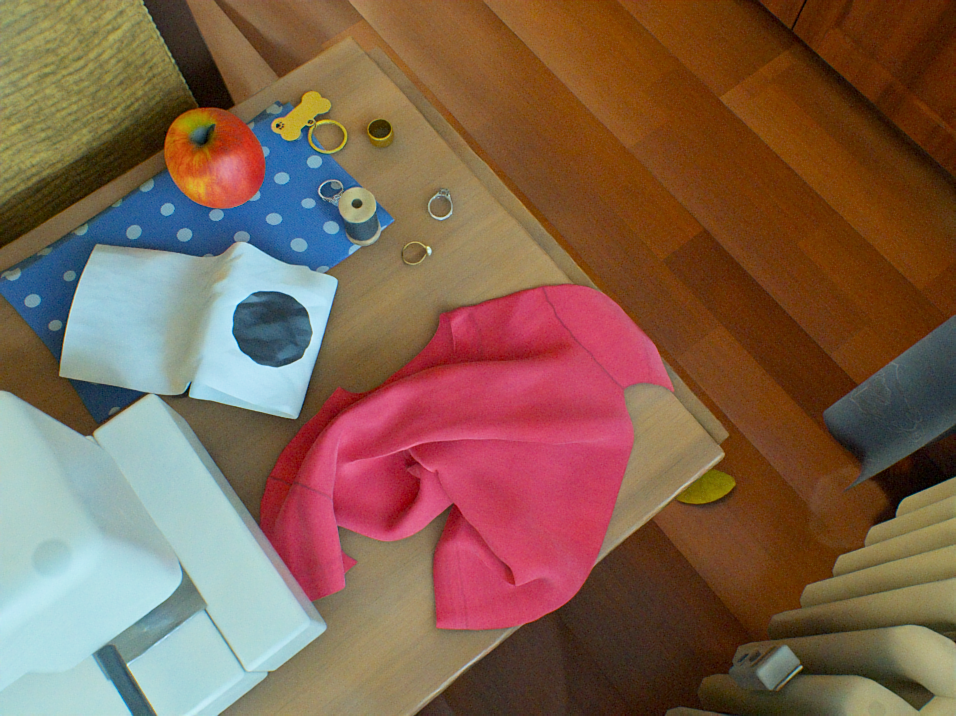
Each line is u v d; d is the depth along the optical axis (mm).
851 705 636
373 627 569
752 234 1499
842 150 1557
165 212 671
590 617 1282
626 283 1466
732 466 1360
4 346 635
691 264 1479
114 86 699
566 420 592
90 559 337
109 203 675
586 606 1287
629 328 644
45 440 360
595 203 1518
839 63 1426
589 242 1492
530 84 1603
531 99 1591
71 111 690
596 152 1554
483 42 1634
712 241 1494
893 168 1545
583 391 612
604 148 1556
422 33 1641
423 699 554
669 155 1552
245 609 505
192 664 495
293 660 562
